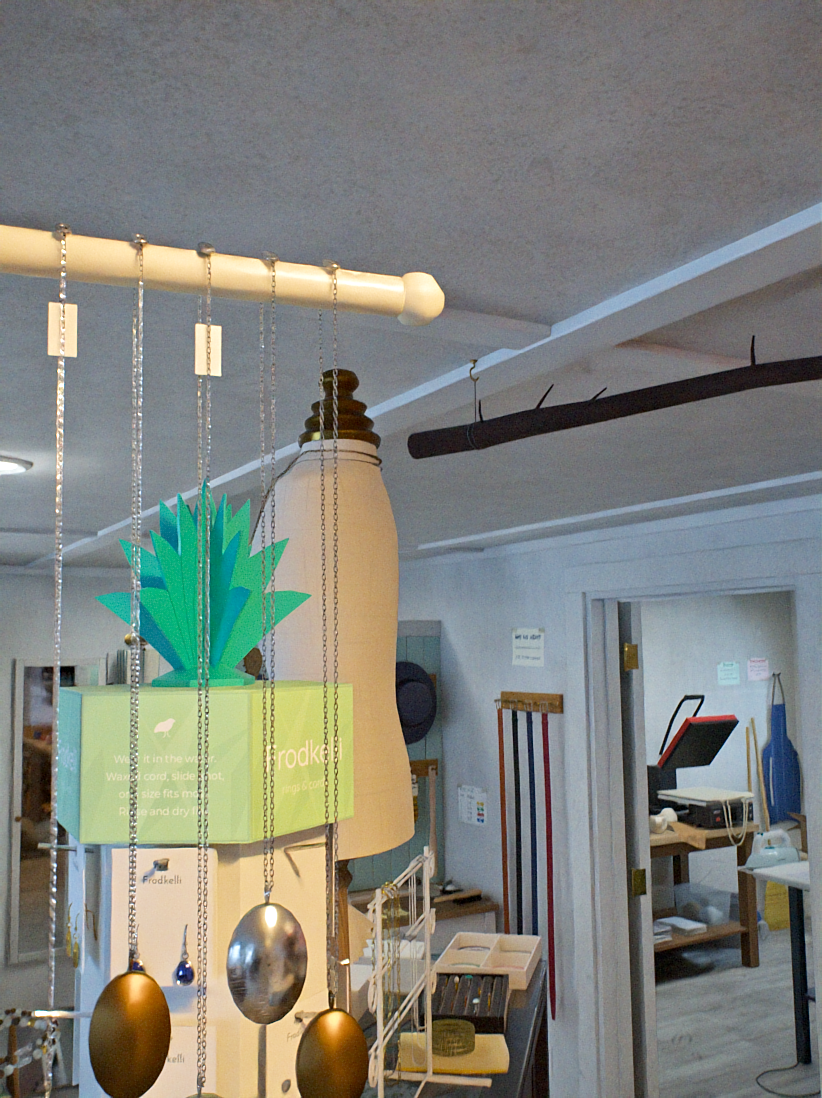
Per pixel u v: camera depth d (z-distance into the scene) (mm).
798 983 4530
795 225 937
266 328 1247
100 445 1944
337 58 679
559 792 3679
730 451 2101
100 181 852
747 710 6835
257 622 590
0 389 1520
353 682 889
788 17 643
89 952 553
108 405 1627
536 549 3809
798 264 1017
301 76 700
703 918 5945
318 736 551
